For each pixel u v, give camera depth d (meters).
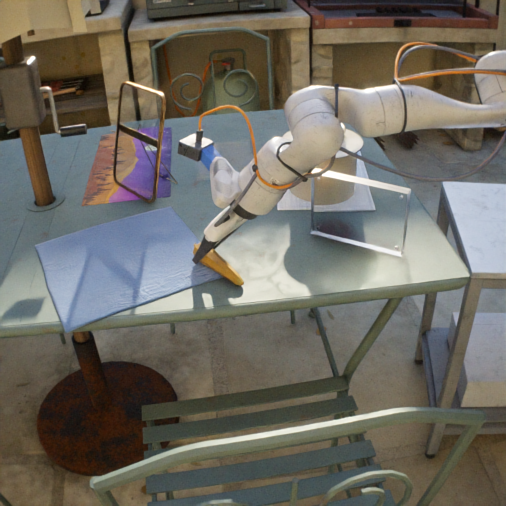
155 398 1.690
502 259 1.174
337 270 1.001
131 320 0.922
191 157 0.921
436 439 1.450
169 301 0.951
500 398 1.427
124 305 0.944
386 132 0.795
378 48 3.273
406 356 1.843
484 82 0.804
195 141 0.927
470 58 0.840
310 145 0.765
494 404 1.442
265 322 2.020
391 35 2.692
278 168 0.824
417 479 1.449
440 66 3.280
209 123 1.594
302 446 1.572
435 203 2.654
